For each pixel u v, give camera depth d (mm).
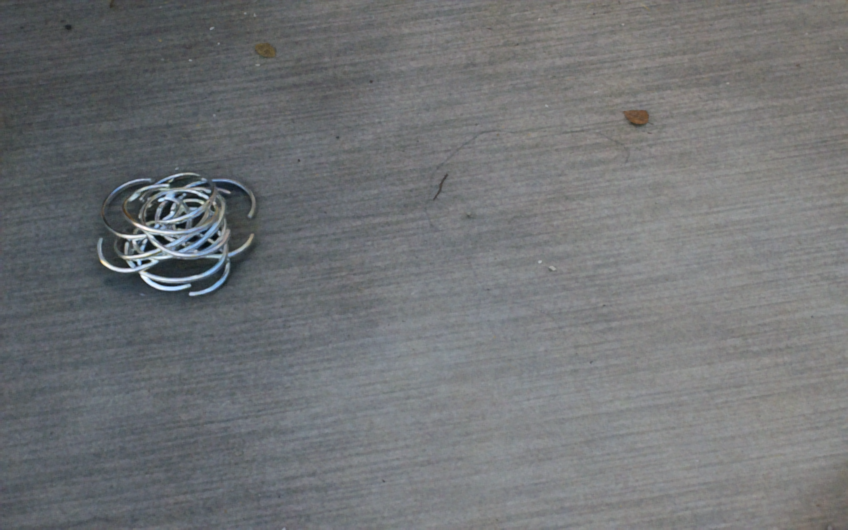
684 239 804
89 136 855
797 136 840
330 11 903
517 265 798
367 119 856
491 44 884
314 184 831
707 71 868
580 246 804
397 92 866
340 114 858
